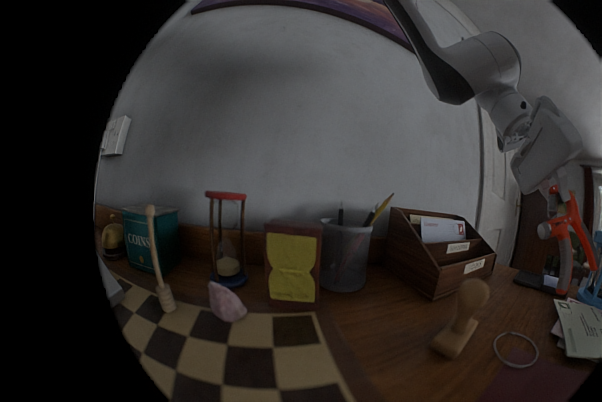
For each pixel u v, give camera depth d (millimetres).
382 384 74
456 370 80
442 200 468
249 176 229
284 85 230
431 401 54
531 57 533
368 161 335
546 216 888
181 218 162
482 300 103
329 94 276
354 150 318
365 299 202
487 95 197
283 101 236
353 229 208
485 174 597
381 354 108
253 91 203
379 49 312
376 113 332
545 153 127
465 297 112
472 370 75
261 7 124
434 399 55
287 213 269
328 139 290
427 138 415
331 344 113
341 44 263
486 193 648
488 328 128
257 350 80
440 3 451
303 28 209
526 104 136
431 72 169
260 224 246
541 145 132
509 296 192
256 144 227
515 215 1052
